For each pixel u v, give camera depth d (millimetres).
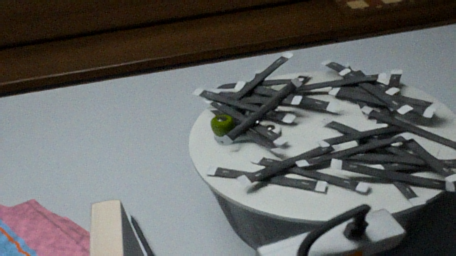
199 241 689
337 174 555
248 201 544
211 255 671
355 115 622
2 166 824
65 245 660
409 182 535
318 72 710
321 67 972
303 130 607
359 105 627
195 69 994
